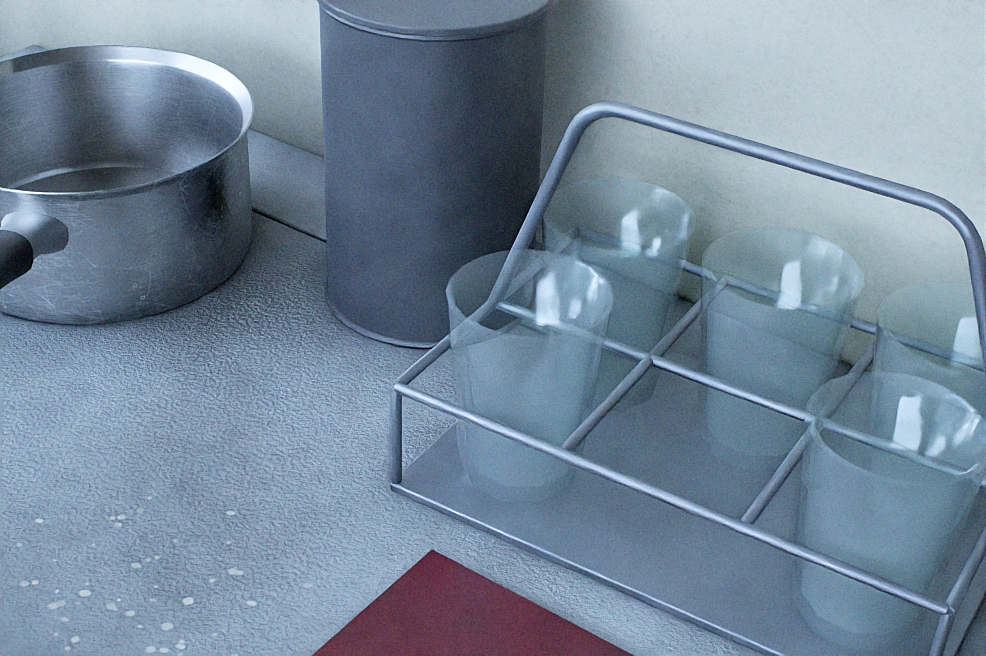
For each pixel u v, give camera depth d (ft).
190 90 2.494
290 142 2.744
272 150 2.711
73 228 2.138
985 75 1.914
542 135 2.388
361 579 1.817
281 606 1.775
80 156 2.582
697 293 2.346
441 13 2.002
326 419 2.072
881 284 2.143
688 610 1.775
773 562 1.848
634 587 1.804
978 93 1.930
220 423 2.057
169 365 2.163
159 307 2.257
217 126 2.490
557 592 1.811
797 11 2.029
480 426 1.809
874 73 2.003
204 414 2.072
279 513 1.910
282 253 2.423
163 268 2.225
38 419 2.050
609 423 2.065
